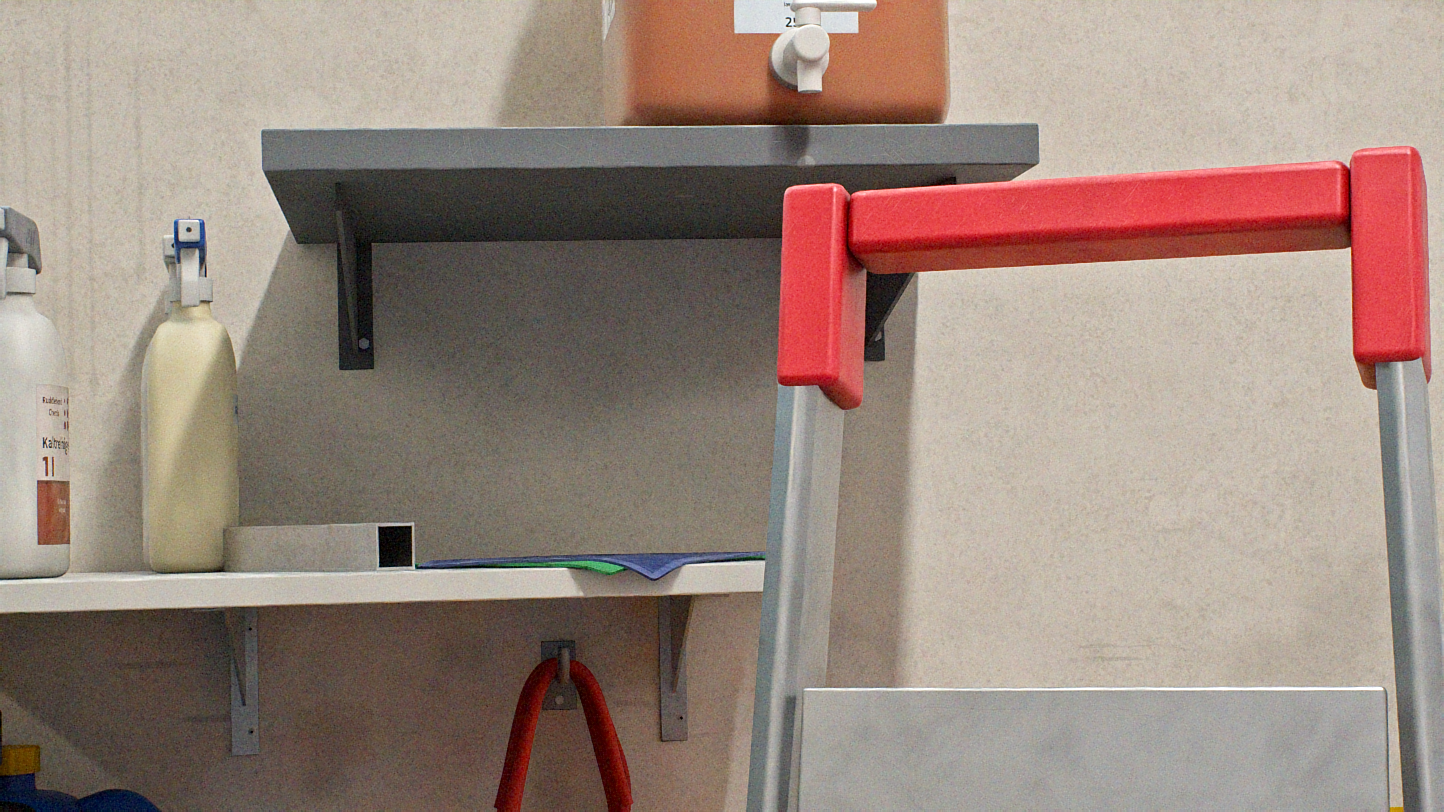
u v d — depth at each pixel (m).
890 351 2.351
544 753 2.301
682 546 2.323
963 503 2.352
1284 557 2.381
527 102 2.327
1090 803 1.468
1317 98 2.405
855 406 1.634
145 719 2.266
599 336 2.324
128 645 2.267
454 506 2.303
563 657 2.211
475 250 2.316
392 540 1.961
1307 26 2.408
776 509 1.576
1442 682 1.433
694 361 2.332
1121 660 2.360
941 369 2.356
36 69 2.283
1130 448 2.371
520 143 1.853
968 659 2.345
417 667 2.293
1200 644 2.369
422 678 2.293
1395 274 1.493
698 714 2.317
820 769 1.521
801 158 1.874
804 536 1.567
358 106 2.311
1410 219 1.498
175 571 2.061
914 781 1.503
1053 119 2.378
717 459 2.330
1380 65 2.413
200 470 2.063
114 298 2.280
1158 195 1.554
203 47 2.299
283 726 2.278
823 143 1.876
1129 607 2.363
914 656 2.340
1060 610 2.357
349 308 2.151
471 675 2.297
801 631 1.555
